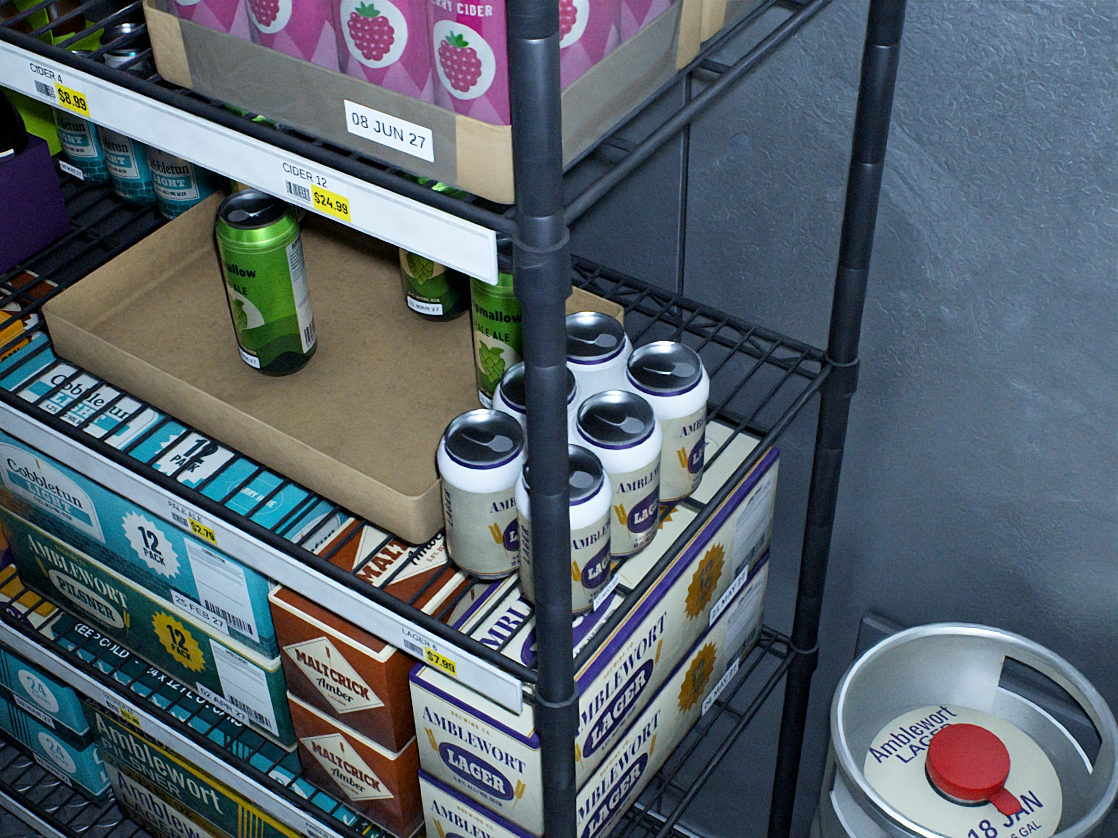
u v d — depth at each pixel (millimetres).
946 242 1257
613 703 1280
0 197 1407
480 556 1117
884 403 1396
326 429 1265
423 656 1130
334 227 1476
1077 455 1304
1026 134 1159
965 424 1355
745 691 1773
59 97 986
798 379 1441
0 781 2015
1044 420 1303
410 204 846
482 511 1086
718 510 1349
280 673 1420
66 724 1886
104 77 958
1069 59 1105
